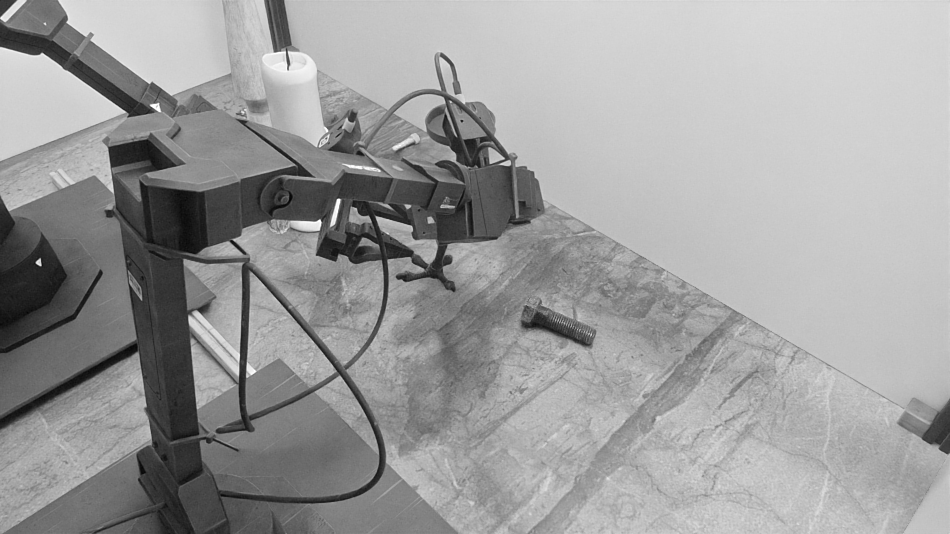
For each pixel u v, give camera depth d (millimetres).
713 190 887
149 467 546
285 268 1012
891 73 672
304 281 993
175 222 405
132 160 416
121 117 1313
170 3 1285
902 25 646
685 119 867
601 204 1043
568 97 989
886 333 807
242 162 412
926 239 723
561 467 778
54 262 917
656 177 944
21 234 897
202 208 385
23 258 864
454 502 747
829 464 782
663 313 951
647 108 900
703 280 970
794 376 873
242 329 439
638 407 838
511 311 952
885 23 656
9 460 779
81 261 968
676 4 802
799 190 801
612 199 1022
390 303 962
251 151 424
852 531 724
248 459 753
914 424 803
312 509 702
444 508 742
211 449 762
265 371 841
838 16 683
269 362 885
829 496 753
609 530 725
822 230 804
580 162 1033
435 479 767
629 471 775
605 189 1023
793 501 749
